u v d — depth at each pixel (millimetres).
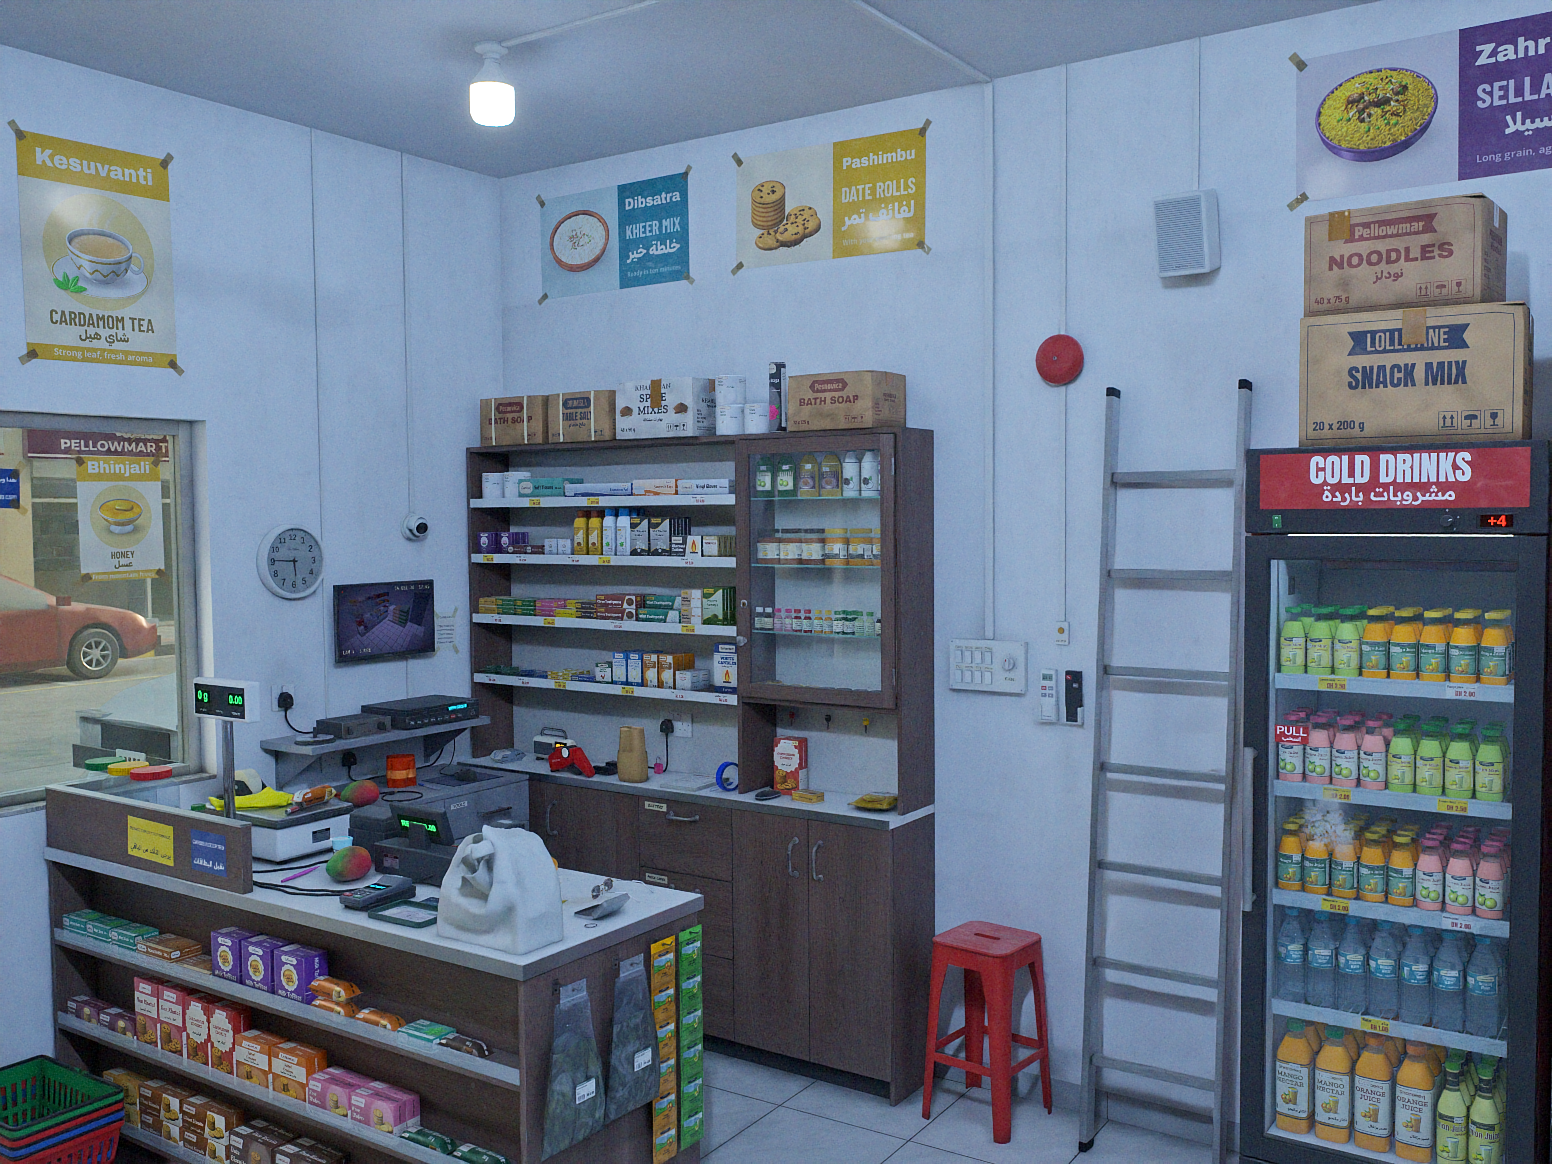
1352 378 3079
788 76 4137
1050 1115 4160
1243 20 3695
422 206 5052
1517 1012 2911
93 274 4030
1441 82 3489
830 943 4309
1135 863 3895
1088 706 4104
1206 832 3922
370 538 4889
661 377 4959
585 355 5159
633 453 5031
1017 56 3972
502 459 5364
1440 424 2989
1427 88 3508
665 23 3681
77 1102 3789
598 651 5174
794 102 4400
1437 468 2947
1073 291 4068
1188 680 3930
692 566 4642
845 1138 4018
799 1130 4073
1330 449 3068
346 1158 3378
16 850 3885
